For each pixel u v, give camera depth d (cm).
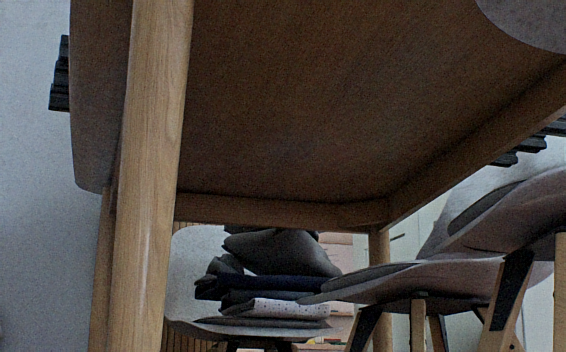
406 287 159.1
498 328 120.4
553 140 184.3
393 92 142.0
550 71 133.4
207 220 199.5
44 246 203.9
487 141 153.1
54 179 208.9
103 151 172.5
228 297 220.2
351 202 207.2
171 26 71.5
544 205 104.8
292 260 224.9
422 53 127.7
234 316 219.0
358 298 172.5
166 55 70.6
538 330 213.2
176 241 265.2
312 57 129.4
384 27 119.9
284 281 219.2
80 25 121.6
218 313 258.5
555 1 56.7
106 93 143.6
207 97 144.9
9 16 218.0
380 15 116.5
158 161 67.7
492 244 125.2
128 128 69.1
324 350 671.3
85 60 131.6
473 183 203.1
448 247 127.0
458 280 152.7
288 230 218.9
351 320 720.9
